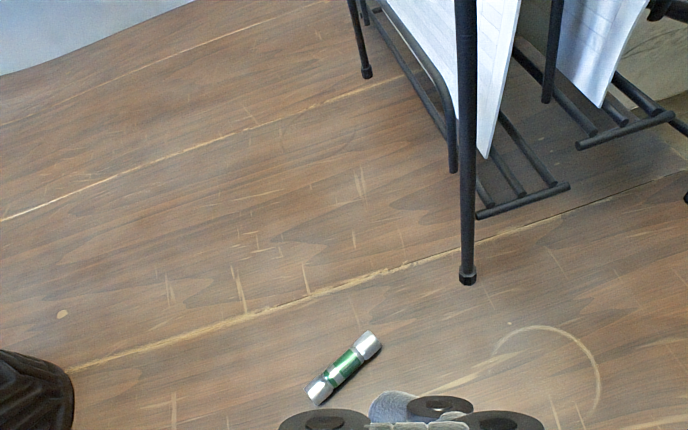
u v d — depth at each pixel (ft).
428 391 0.794
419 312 0.895
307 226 1.117
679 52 3.616
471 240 0.783
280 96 1.526
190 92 1.703
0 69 2.509
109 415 0.912
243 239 1.142
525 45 1.378
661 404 0.684
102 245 1.265
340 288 0.977
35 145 1.789
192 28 2.116
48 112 1.965
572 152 1.058
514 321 0.836
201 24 2.118
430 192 1.088
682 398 0.685
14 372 0.856
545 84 0.689
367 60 1.419
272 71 1.648
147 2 2.416
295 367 0.886
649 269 0.826
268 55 1.735
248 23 1.979
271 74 1.635
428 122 1.254
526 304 0.851
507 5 0.591
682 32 3.463
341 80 1.497
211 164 1.378
